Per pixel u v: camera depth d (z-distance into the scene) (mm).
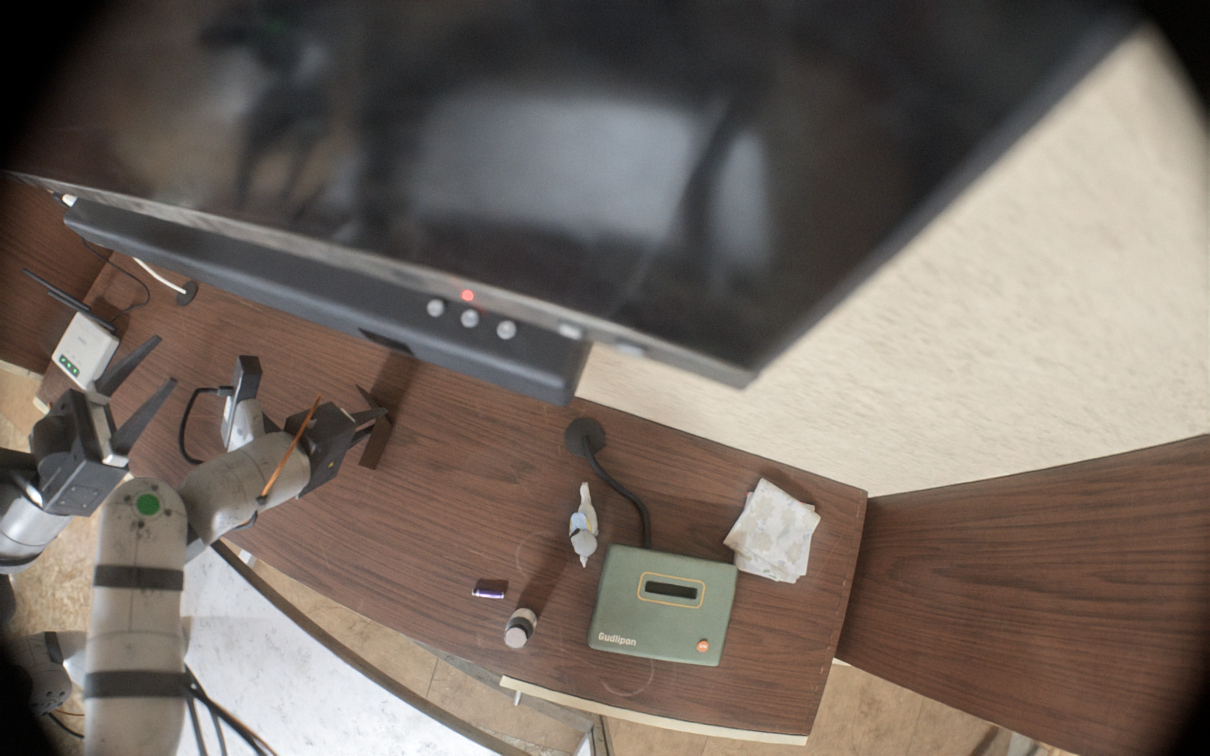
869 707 1034
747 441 603
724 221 107
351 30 71
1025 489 370
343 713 534
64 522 214
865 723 1017
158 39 69
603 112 85
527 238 141
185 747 449
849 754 983
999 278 181
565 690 518
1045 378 232
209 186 151
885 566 579
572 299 174
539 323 205
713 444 646
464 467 594
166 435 535
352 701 544
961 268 188
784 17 53
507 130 96
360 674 561
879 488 623
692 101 76
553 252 145
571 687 521
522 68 77
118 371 252
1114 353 177
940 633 418
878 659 505
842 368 335
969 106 53
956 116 56
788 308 133
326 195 142
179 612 207
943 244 181
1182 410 178
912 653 448
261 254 298
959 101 53
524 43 71
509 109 89
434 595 536
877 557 607
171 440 534
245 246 298
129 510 193
